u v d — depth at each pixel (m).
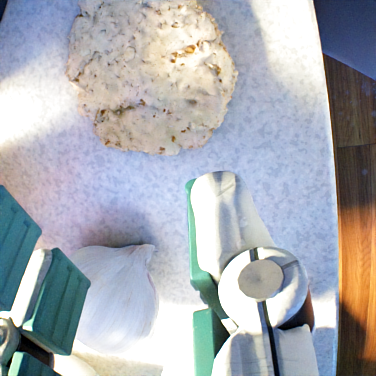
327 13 0.511
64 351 0.099
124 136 0.150
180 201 0.169
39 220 0.188
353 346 1.298
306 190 0.156
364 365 1.329
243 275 0.063
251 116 0.148
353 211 1.094
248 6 0.132
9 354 0.087
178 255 0.180
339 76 0.951
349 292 1.207
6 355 0.086
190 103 0.142
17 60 0.156
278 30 0.133
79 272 0.113
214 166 0.159
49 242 0.193
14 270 0.087
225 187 0.080
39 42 0.151
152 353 0.212
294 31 0.132
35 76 0.158
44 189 0.180
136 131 0.148
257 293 0.060
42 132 0.168
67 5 0.143
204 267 0.069
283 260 0.063
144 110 0.144
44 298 0.097
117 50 0.136
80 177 0.174
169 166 0.163
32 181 0.180
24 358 0.084
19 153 0.175
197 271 0.069
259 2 0.130
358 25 0.348
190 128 0.146
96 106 0.147
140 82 0.140
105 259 0.158
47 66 0.155
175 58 0.135
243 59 0.140
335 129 1.010
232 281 0.064
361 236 1.120
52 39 0.150
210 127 0.144
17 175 0.180
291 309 0.058
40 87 0.159
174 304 0.193
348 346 1.302
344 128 1.004
